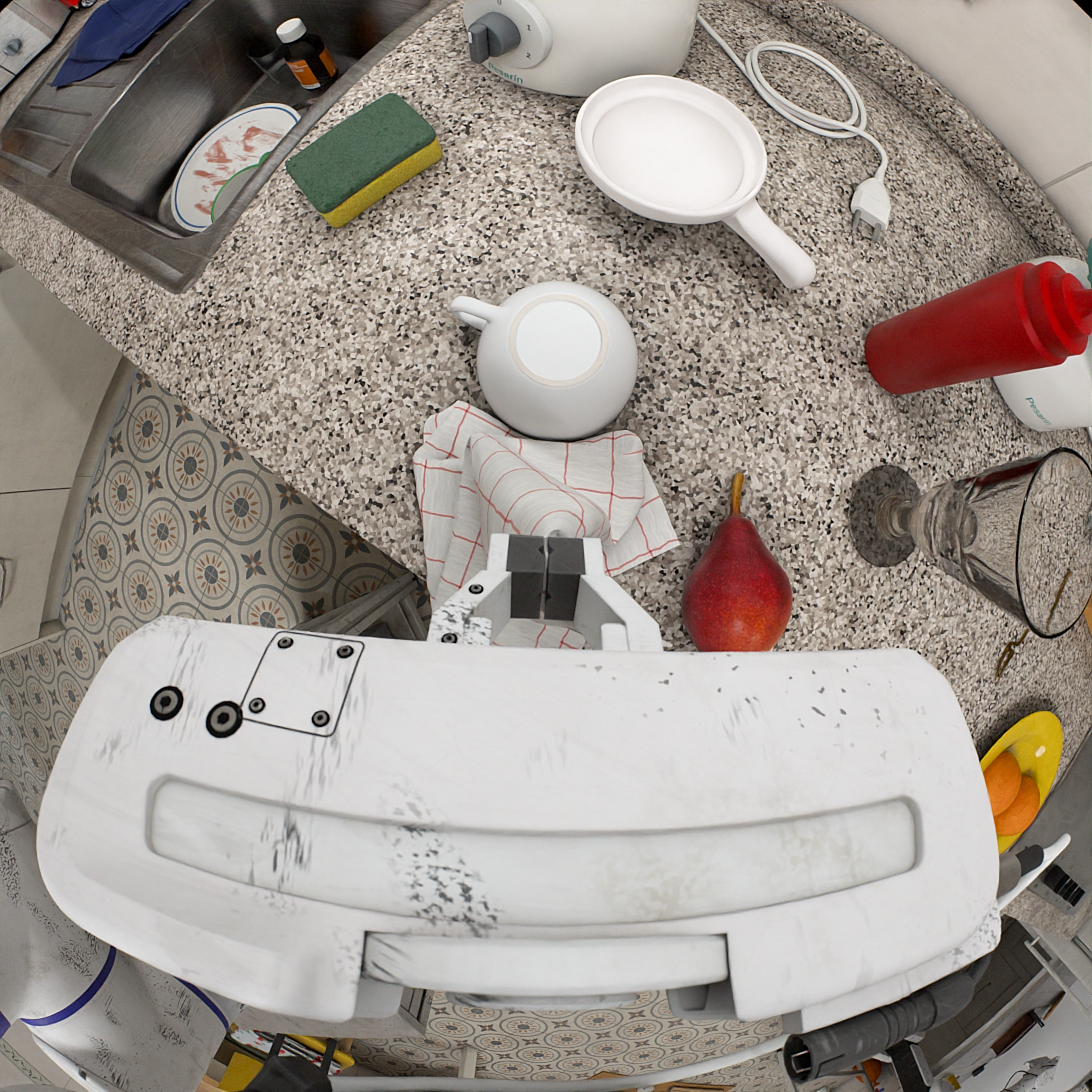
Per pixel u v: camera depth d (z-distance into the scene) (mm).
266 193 284
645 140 269
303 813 72
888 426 304
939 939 52
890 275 286
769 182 279
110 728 71
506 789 77
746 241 261
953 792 73
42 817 51
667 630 327
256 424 311
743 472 311
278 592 1255
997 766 322
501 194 286
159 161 378
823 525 315
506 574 127
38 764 1407
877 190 262
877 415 303
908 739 84
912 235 279
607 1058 1571
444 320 300
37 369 740
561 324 244
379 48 257
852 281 289
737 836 74
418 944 51
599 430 305
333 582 1249
